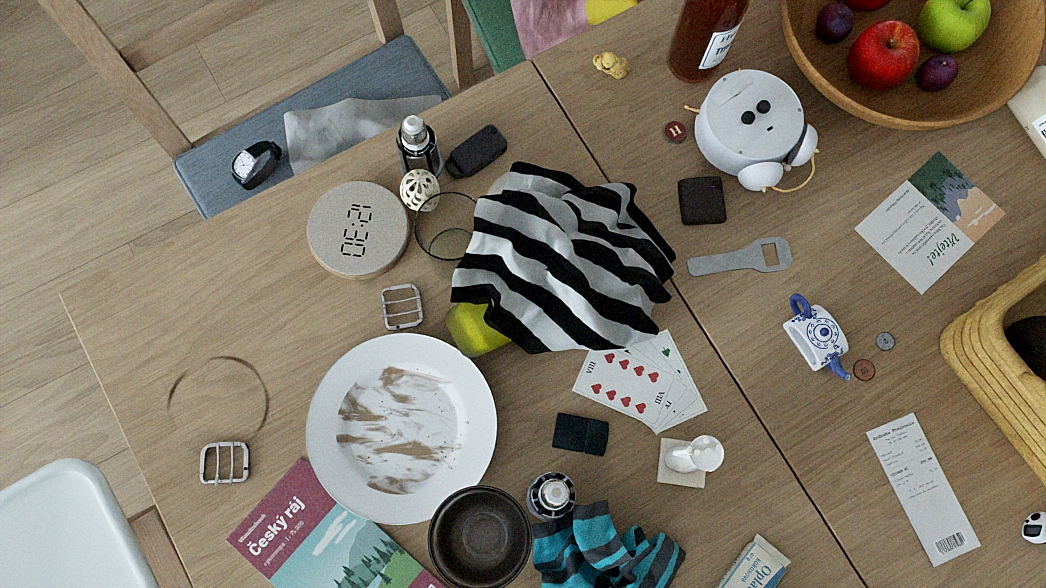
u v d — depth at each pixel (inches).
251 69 72.68
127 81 44.92
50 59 72.33
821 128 40.31
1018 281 36.32
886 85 39.38
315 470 34.87
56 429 64.65
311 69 72.85
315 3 74.46
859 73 39.43
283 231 38.23
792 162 38.64
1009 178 39.95
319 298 37.50
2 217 68.71
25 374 65.62
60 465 35.27
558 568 34.22
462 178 39.13
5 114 70.95
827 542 35.53
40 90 71.59
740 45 41.30
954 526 35.84
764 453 36.38
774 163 37.53
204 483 35.17
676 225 38.87
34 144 70.37
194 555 34.65
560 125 39.95
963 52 41.11
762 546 35.06
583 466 36.01
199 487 35.33
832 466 36.33
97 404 65.21
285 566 34.43
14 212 68.85
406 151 36.90
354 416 36.00
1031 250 39.08
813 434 36.65
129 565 34.86
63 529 35.17
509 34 53.56
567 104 40.23
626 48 41.07
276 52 73.15
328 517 34.95
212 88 72.12
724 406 36.84
